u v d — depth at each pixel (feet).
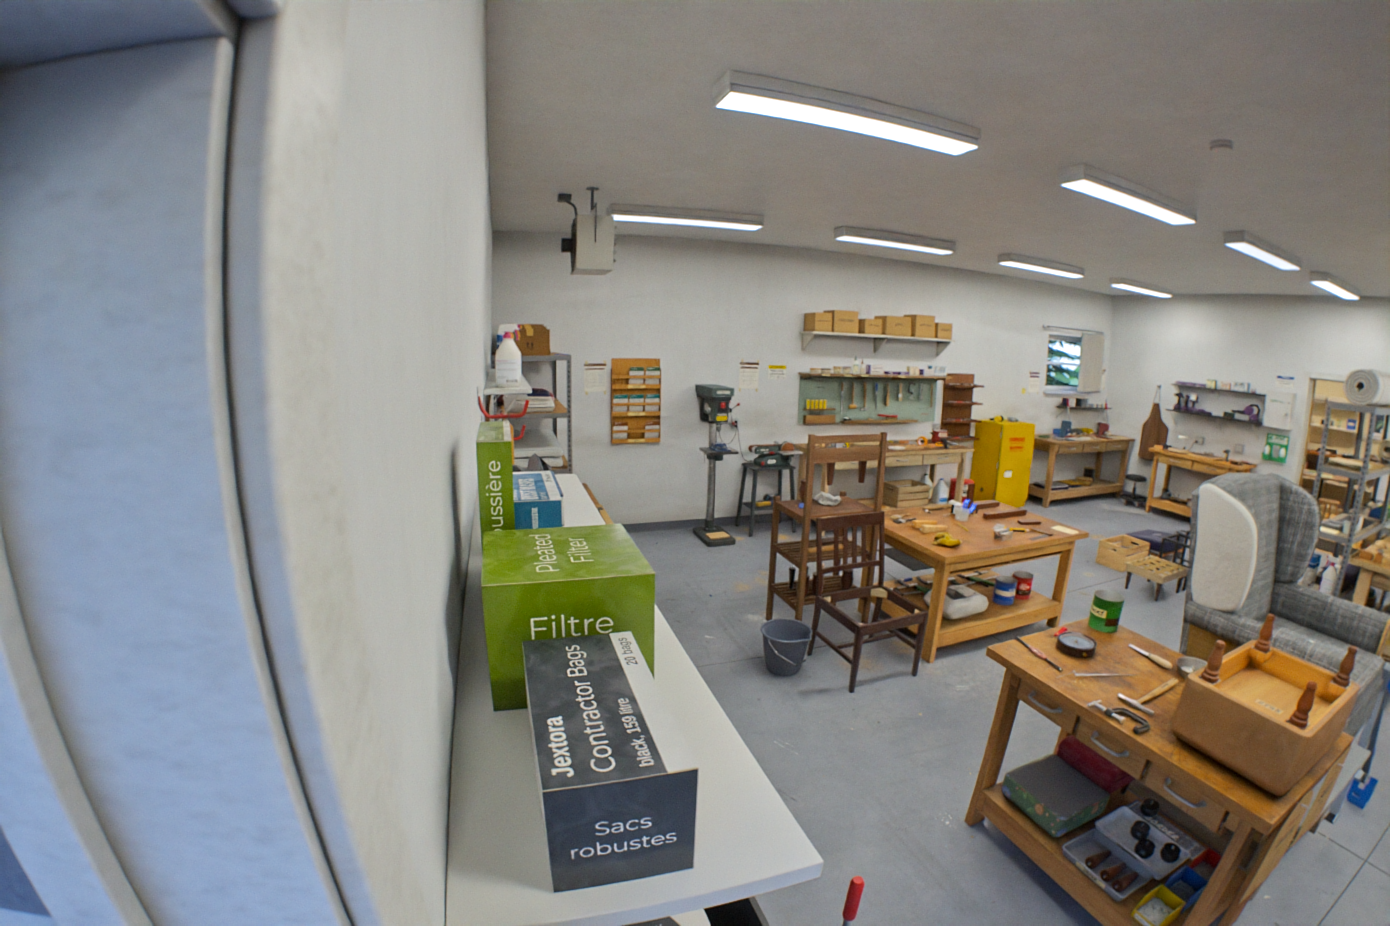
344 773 0.516
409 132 1.284
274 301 0.424
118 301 0.360
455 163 2.705
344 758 0.525
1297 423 16.719
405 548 1.274
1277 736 3.444
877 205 13.149
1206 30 3.887
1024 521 12.777
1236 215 9.274
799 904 5.970
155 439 0.387
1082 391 24.551
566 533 2.394
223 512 0.413
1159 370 22.808
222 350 0.409
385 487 1.088
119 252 0.353
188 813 0.437
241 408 0.421
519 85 6.976
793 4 4.967
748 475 21.013
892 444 21.440
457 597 2.504
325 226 0.553
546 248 17.758
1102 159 8.017
